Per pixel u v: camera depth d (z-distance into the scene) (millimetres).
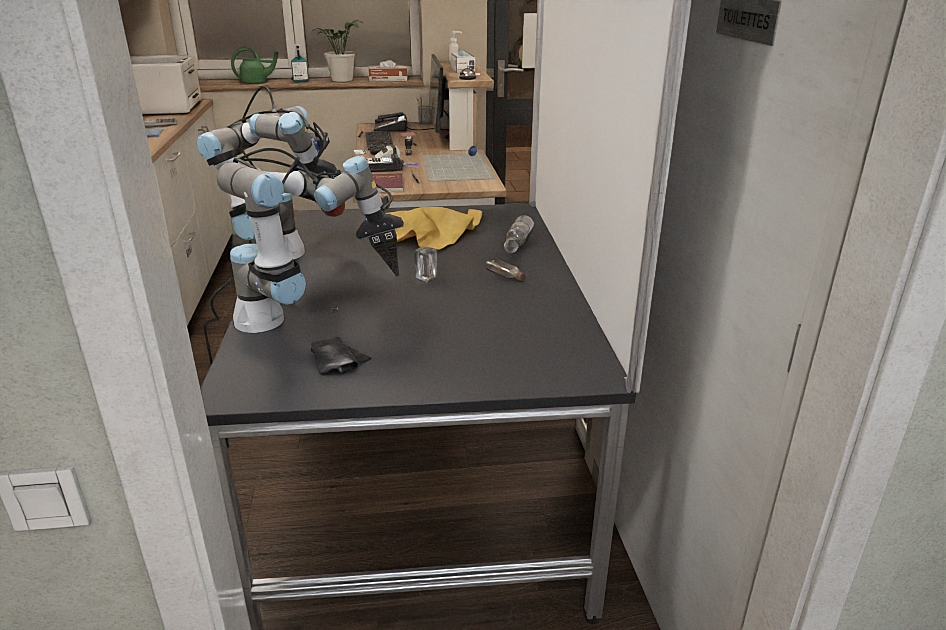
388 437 2673
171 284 775
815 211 1112
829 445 945
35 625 873
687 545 1691
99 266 660
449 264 2214
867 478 926
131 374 716
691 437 1631
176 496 794
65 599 860
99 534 821
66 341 706
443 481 2451
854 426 895
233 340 1780
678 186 1621
